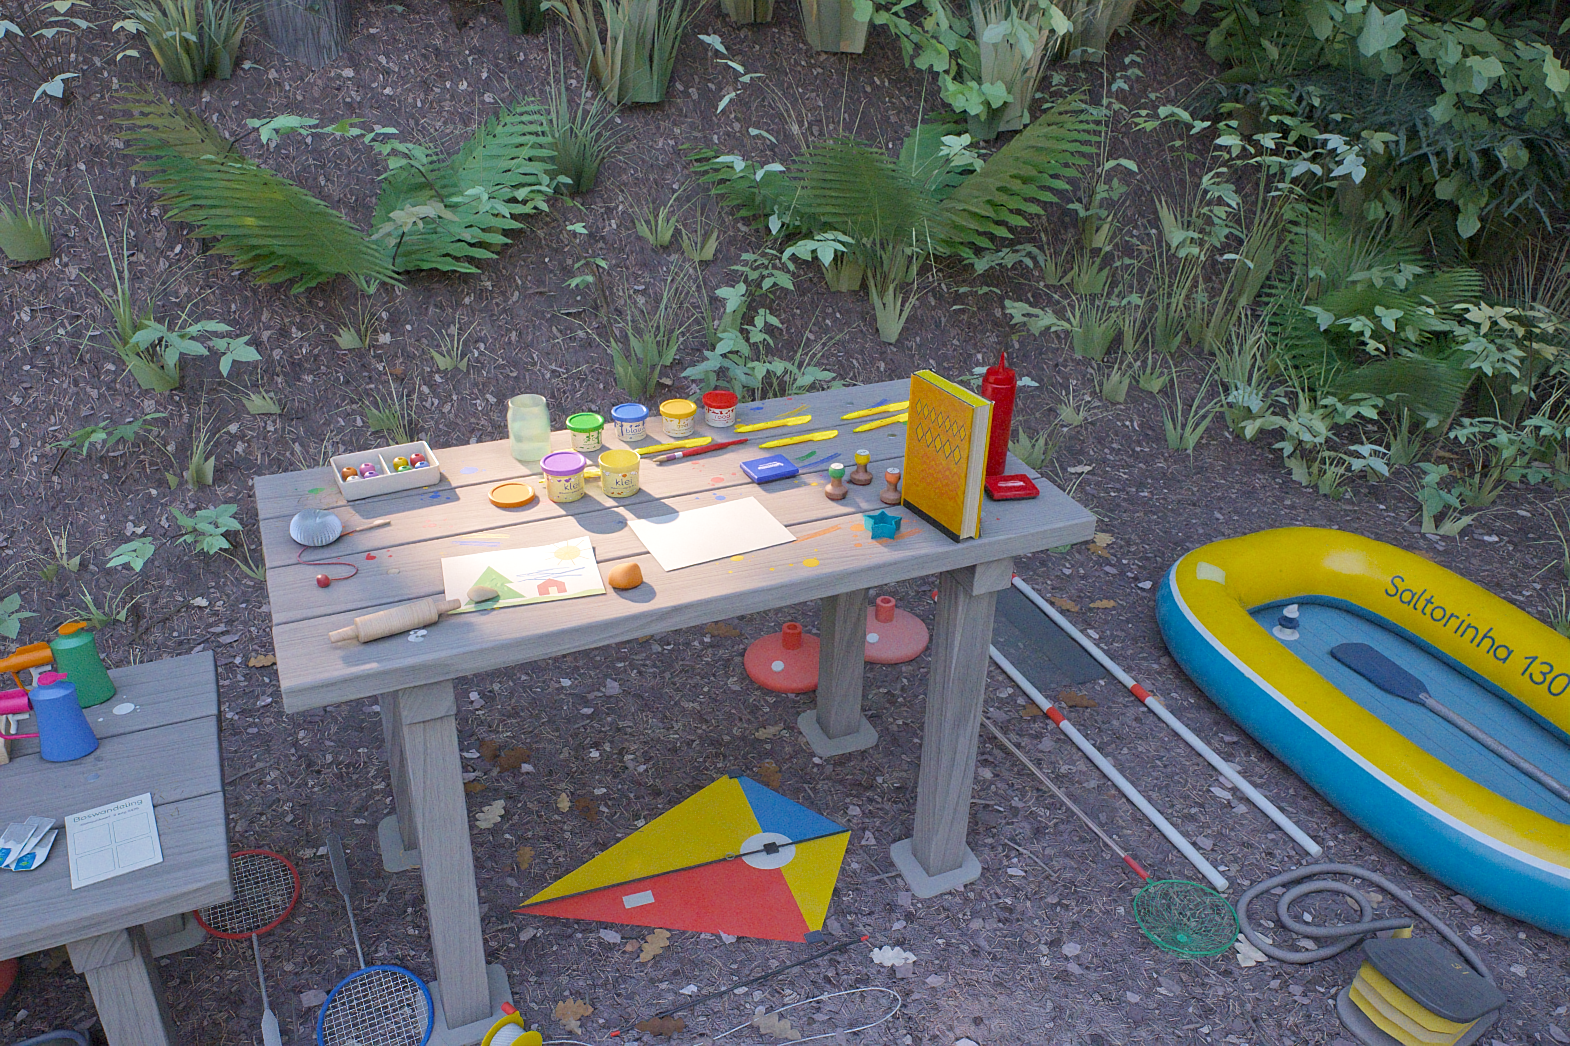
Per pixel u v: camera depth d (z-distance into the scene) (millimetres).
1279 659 2591
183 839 1670
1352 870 2310
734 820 2400
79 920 1554
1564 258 4356
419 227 3012
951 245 3682
